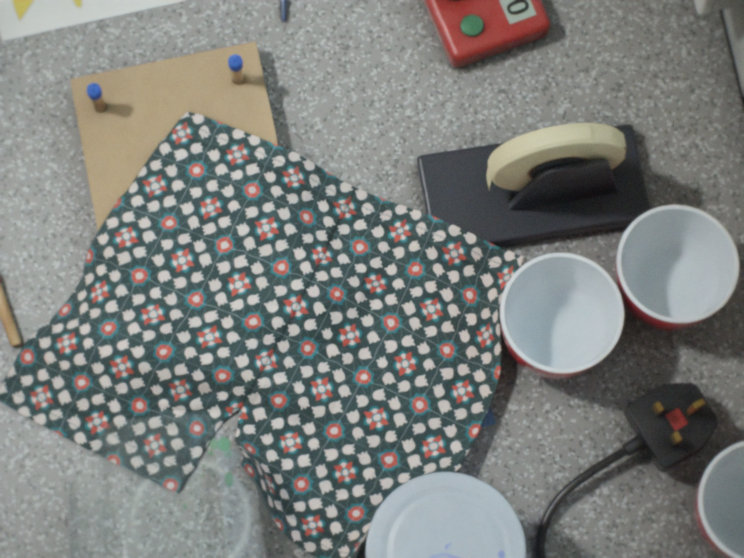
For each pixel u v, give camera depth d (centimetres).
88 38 124.6
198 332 116.7
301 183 120.0
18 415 117.5
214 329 116.8
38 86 123.7
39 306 119.5
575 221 119.6
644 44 124.6
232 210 118.8
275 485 115.1
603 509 115.9
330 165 122.1
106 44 124.5
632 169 120.6
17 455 116.8
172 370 116.1
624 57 124.3
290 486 115.8
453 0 123.0
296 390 116.9
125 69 122.1
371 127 122.9
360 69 124.0
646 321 115.7
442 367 117.6
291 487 115.8
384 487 116.0
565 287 118.2
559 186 116.6
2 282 119.9
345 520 115.4
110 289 117.7
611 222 119.7
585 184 117.1
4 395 117.6
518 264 118.0
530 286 117.6
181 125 120.7
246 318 117.0
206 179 119.7
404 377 117.4
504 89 123.6
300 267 118.1
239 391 117.0
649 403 114.8
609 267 120.2
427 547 107.5
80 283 119.3
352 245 120.2
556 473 116.5
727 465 114.4
